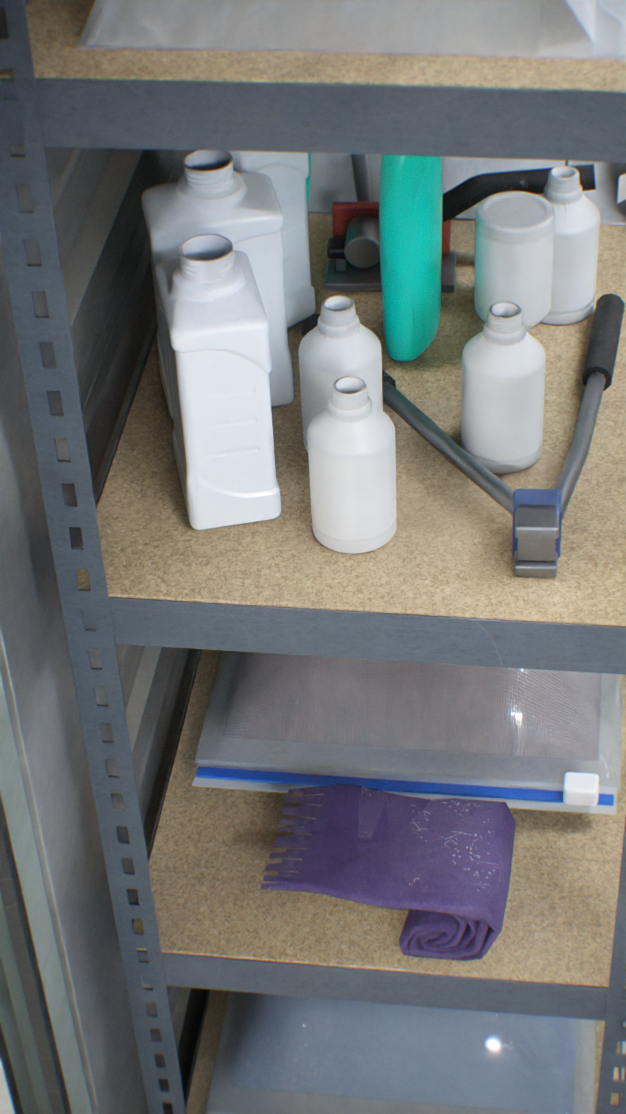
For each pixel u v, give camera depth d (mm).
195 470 1391
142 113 1125
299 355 1440
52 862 1500
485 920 1580
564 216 1552
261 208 1427
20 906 1428
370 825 1648
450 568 1387
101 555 1351
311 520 1433
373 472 1356
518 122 1097
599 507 1431
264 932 1651
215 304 1326
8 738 1379
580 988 1596
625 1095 1683
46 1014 1518
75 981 1593
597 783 1699
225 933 1652
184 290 1330
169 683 1907
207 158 1441
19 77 1118
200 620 1382
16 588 1361
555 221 1553
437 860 1615
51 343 1417
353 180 1748
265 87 1104
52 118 1135
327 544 1403
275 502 1421
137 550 1416
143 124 1130
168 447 1507
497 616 1347
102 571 1361
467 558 1394
